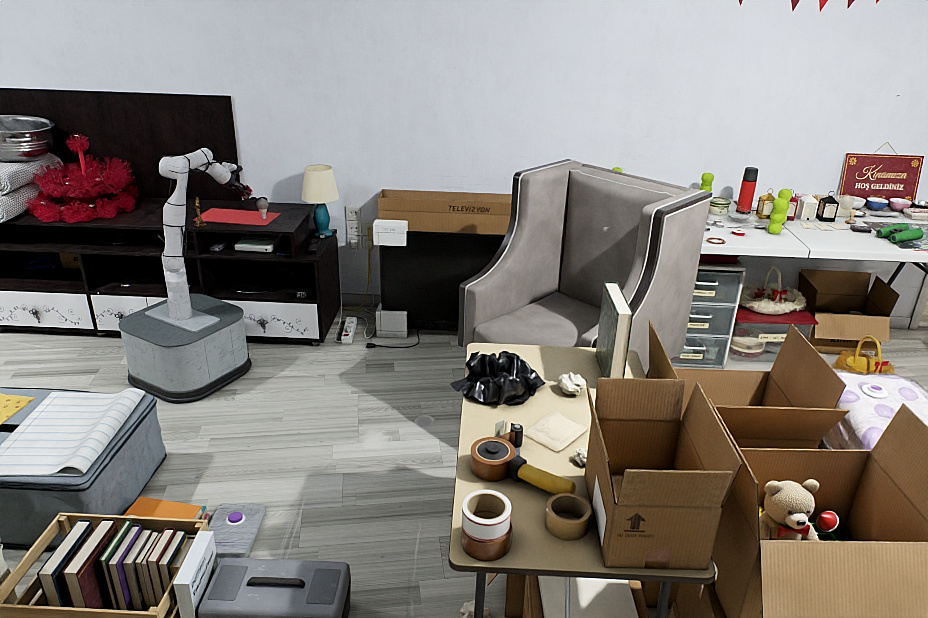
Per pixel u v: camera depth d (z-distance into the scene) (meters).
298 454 2.883
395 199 3.696
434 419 3.133
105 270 3.742
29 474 2.268
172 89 3.675
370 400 3.257
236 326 3.307
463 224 3.750
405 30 3.505
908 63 3.476
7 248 3.511
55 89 3.697
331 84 3.631
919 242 3.221
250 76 3.630
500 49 3.525
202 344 3.152
